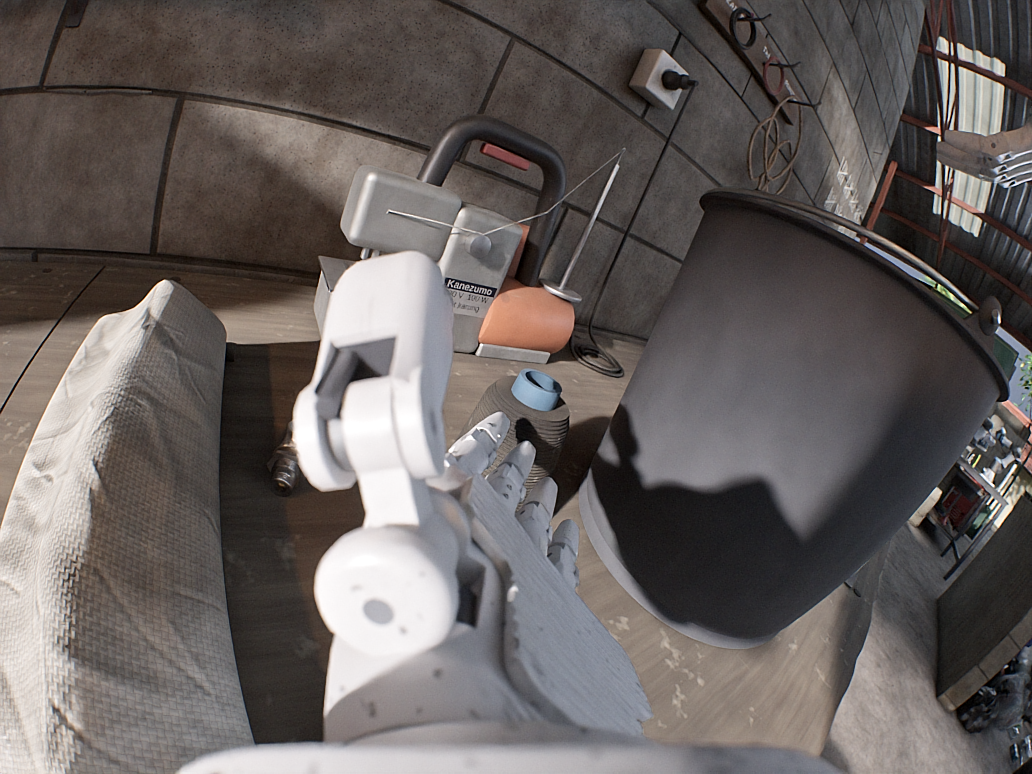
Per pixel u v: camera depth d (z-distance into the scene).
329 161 0.463
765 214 0.199
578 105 0.577
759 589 0.222
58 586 0.068
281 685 0.141
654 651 0.238
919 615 1.530
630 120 0.634
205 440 0.188
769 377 0.199
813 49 0.700
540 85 0.529
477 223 0.430
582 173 0.659
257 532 0.205
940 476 0.171
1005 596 0.933
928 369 0.144
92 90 0.229
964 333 0.129
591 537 0.315
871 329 0.158
